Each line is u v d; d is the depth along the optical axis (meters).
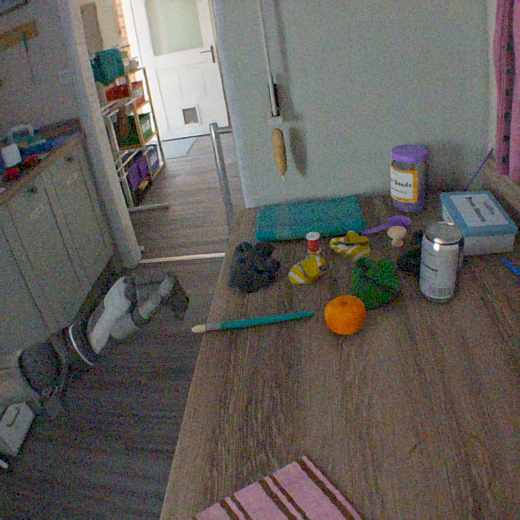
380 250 0.788
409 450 0.426
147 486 1.320
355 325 0.588
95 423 1.593
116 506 1.243
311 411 0.501
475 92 0.854
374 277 0.663
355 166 0.971
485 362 0.513
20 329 1.574
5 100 2.117
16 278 1.590
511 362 0.501
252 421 0.500
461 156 0.935
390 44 0.821
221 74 4.864
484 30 0.777
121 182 3.394
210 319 0.684
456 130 0.905
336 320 0.588
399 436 0.446
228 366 0.589
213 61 4.601
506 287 0.635
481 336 0.556
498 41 0.606
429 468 0.400
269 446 0.464
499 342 0.537
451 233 0.594
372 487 0.395
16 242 1.600
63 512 1.206
